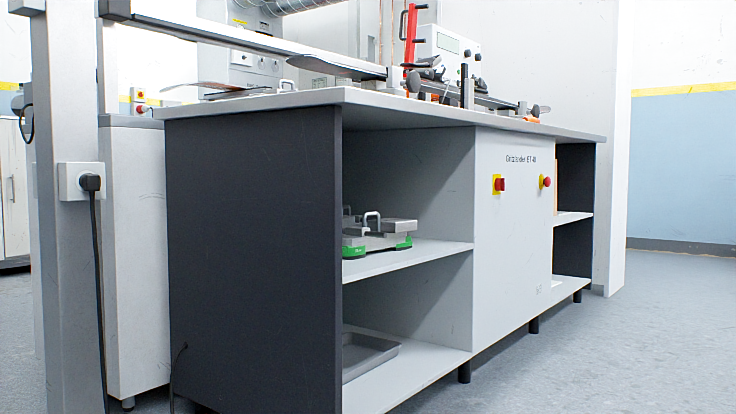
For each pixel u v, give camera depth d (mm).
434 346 1595
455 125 1503
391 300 1705
